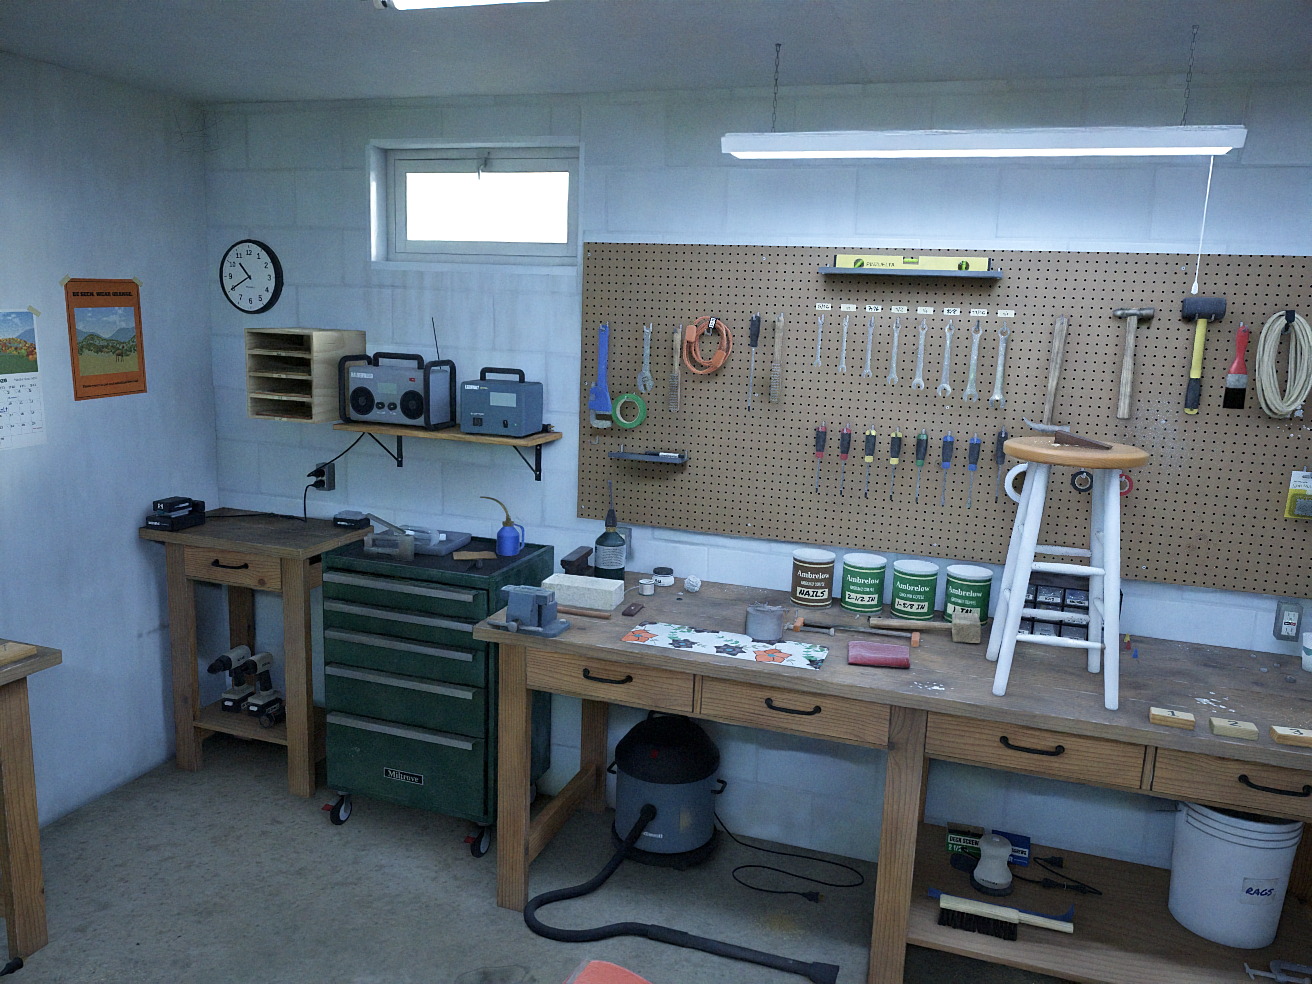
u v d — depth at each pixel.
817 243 3.042
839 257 2.958
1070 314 2.830
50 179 3.125
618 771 3.224
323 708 3.858
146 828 3.341
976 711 2.363
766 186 3.064
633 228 3.220
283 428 3.785
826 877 3.210
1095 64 2.605
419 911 2.948
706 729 3.424
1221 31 2.272
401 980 2.648
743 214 3.100
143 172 3.457
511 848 2.935
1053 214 2.821
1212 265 2.698
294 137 3.566
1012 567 2.572
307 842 3.294
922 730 2.483
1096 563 2.515
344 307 3.613
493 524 3.562
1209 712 2.359
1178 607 2.883
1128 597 2.923
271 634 3.964
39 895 2.696
